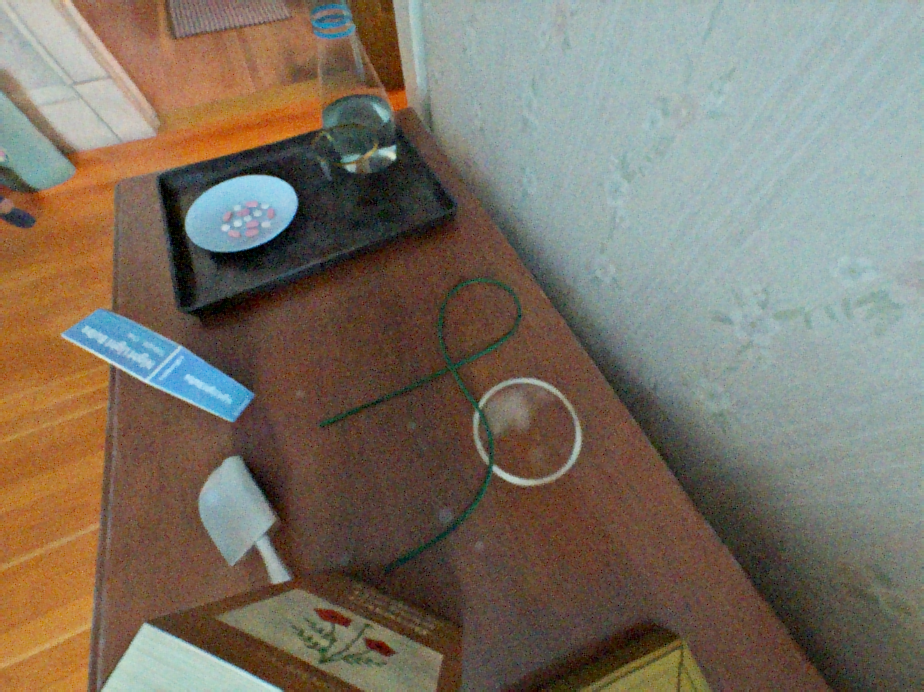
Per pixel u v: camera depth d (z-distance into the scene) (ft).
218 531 0.899
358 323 1.235
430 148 1.714
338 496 0.965
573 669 0.787
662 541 0.899
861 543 0.902
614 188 1.186
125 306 1.291
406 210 1.483
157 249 1.425
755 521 1.176
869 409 0.773
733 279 0.926
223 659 0.366
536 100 1.393
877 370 0.735
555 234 1.626
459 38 1.776
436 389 1.110
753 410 1.019
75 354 3.078
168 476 1.001
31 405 2.863
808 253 0.761
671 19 0.842
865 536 0.886
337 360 1.167
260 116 4.816
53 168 4.055
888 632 0.931
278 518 0.880
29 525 2.450
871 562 0.899
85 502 2.507
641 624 0.822
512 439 1.030
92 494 2.530
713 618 0.827
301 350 1.188
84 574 2.304
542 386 1.108
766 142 0.757
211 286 1.308
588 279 1.519
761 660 0.794
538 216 1.705
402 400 1.095
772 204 0.786
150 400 1.113
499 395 1.096
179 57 5.597
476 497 0.950
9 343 3.144
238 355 1.184
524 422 1.054
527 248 1.939
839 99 0.643
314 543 0.912
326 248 1.388
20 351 3.104
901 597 0.869
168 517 0.951
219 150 4.462
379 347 1.187
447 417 1.066
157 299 1.304
